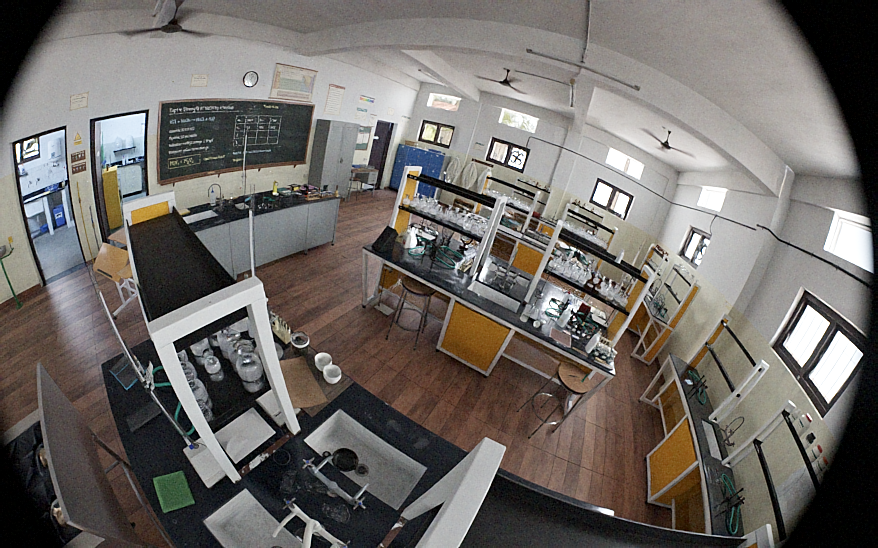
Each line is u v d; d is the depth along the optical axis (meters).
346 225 5.038
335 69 4.463
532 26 1.937
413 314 3.209
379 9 2.323
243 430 0.845
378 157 7.815
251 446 0.801
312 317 2.716
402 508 0.768
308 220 3.499
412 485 0.970
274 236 3.094
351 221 5.270
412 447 1.027
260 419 0.923
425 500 0.512
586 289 2.069
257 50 2.883
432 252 2.842
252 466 0.728
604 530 0.266
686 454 1.150
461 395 2.315
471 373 2.586
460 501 0.259
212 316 0.437
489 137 6.725
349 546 0.584
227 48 2.430
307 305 2.854
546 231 6.311
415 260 2.587
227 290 0.480
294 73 3.765
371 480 0.999
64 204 1.859
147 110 1.966
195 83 2.360
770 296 1.148
